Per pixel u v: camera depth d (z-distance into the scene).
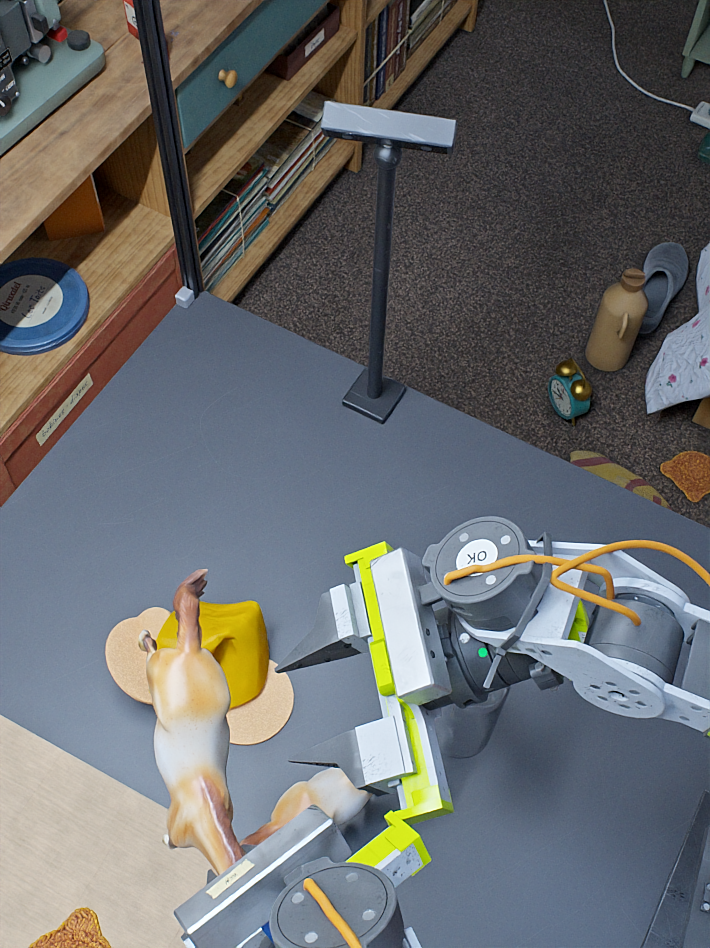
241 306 2.380
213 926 0.532
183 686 0.706
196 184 2.022
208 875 0.685
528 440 2.210
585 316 2.383
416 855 0.639
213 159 2.057
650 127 2.704
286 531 1.277
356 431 1.352
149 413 1.361
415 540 1.274
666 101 2.746
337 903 0.515
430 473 1.322
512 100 2.747
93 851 1.080
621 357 2.262
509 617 0.635
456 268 2.449
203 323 1.437
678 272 2.373
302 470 1.321
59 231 1.926
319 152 2.469
